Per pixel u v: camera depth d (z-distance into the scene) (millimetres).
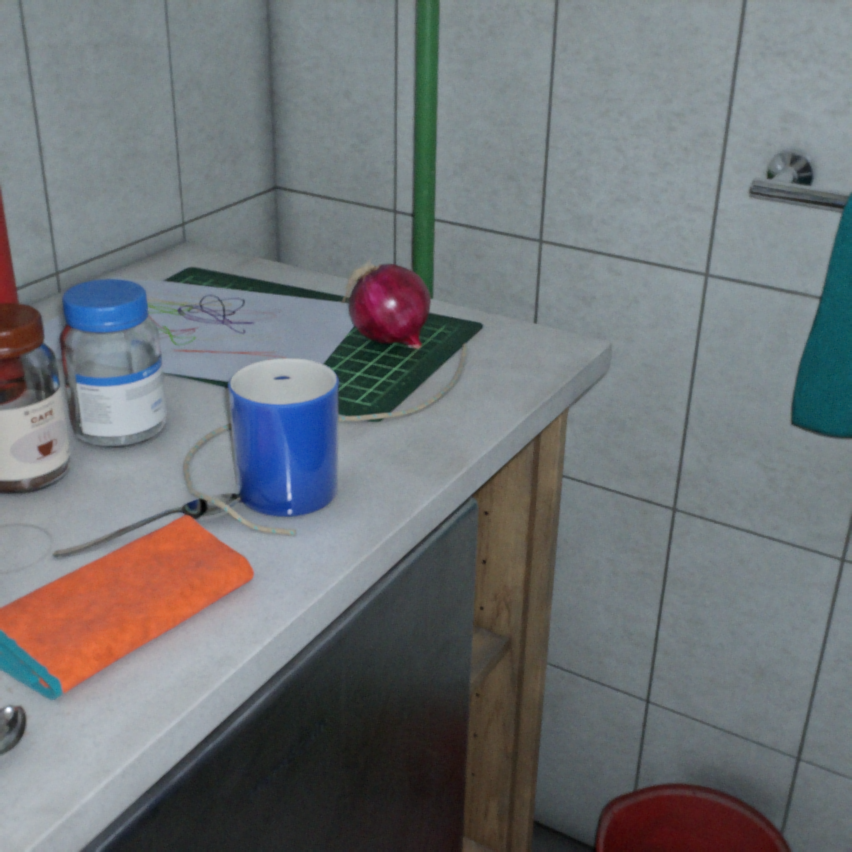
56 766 639
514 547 1280
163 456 943
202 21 1335
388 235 1472
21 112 1149
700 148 1221
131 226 1321
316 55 1421
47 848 601
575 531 1504
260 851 800
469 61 1318
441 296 1467
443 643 984
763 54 1151
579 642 1575
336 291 1267
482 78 1318
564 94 1275
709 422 1342
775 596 1389
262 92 1460
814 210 1186
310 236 1537
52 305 1219
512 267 1396
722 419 1332
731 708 1488
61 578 763
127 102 1267
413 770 999
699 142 1219
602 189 1297
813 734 1439
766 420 1305
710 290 1278
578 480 1473
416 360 1108
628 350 1360
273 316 1196
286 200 1534
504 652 1333
